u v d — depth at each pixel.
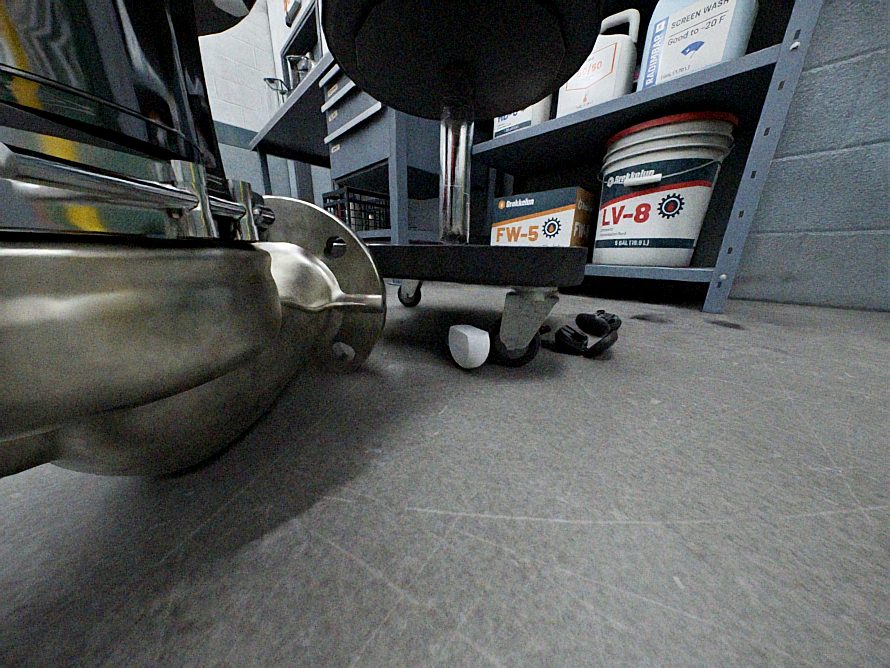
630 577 0.108
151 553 0.113
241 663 0.084
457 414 0.216
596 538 0.123
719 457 0.175
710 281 0.650
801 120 0.751
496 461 0.167
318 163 2.321
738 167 0.844
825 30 0.703
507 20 0.288
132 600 0.098
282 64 2.952
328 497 0.140
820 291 0.780
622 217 0.798
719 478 0.158
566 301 0.782
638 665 0.085
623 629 0.093
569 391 0.257
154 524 0.125
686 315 0.622
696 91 0.626
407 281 0.615
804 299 0.802
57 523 0.125
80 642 0.088
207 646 0.087
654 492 0.148
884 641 0.092
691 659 0.087
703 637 0.092
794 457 0.177
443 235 0.416
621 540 0.122
